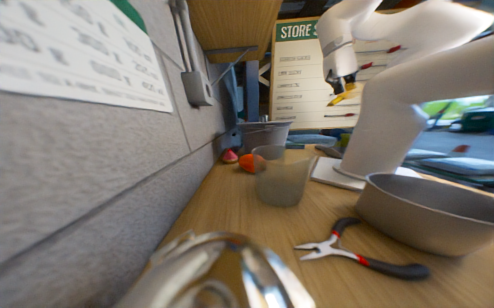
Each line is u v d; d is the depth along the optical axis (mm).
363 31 369
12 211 61
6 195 59
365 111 237
